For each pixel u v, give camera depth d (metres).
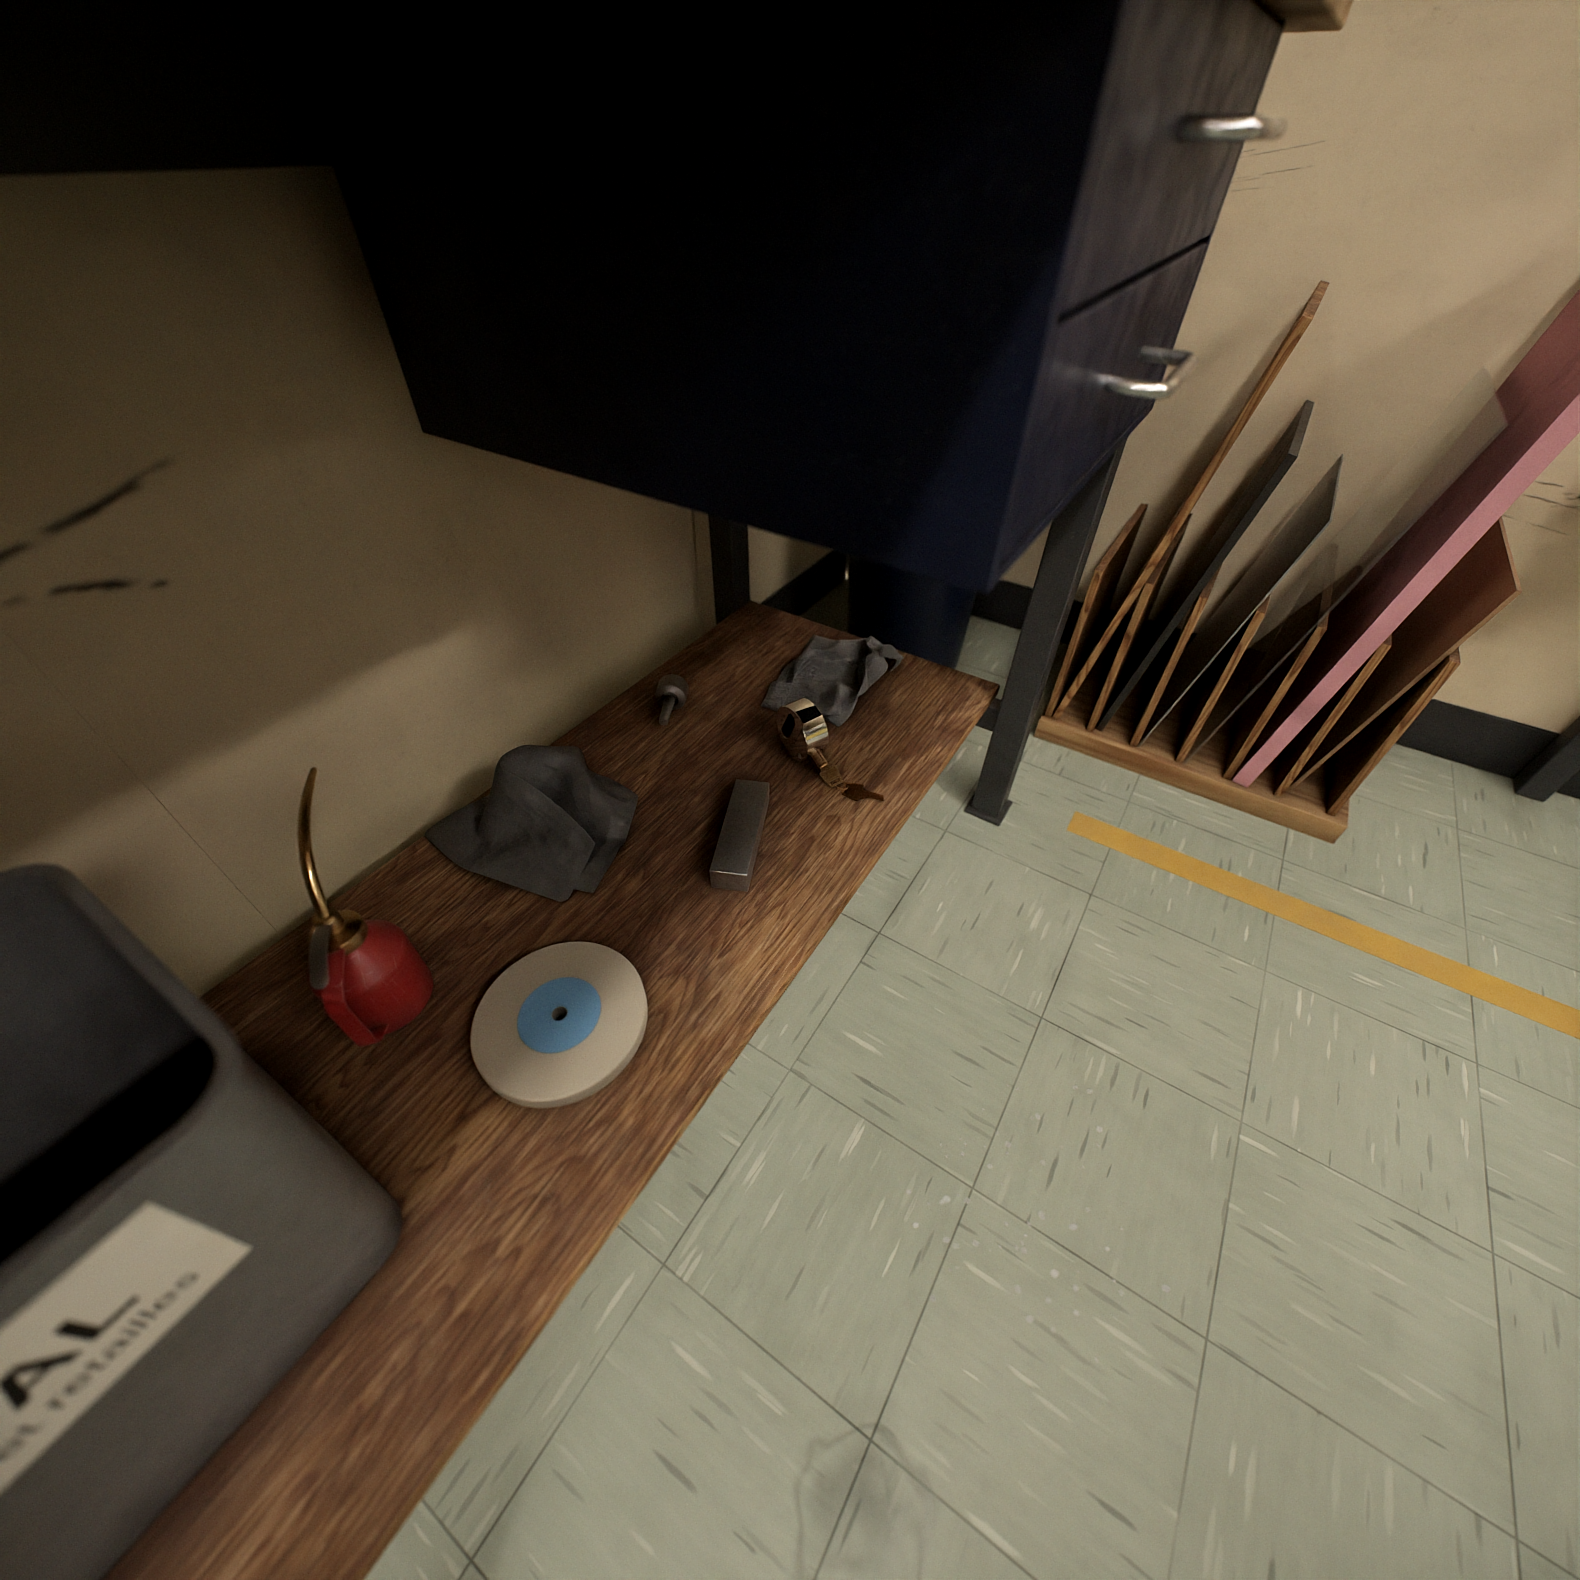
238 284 0.541
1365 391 1.000
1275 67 0.873
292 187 0.546
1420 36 0.802
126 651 0.570
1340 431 1.040
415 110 0.415
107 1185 0.283
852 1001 0.867
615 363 0.444
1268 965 0.909
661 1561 0.528
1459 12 0.779
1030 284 0.300
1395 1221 0.697
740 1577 0.522
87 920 0.428
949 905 0.976
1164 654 1.372
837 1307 0.642
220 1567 0.379
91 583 0.536
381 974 0.562
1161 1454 0.573
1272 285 0.988
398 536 0.723
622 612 1.059
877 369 0.356
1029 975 0.896
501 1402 0.593
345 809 0.793
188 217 0.504
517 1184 0.518
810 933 0.681
